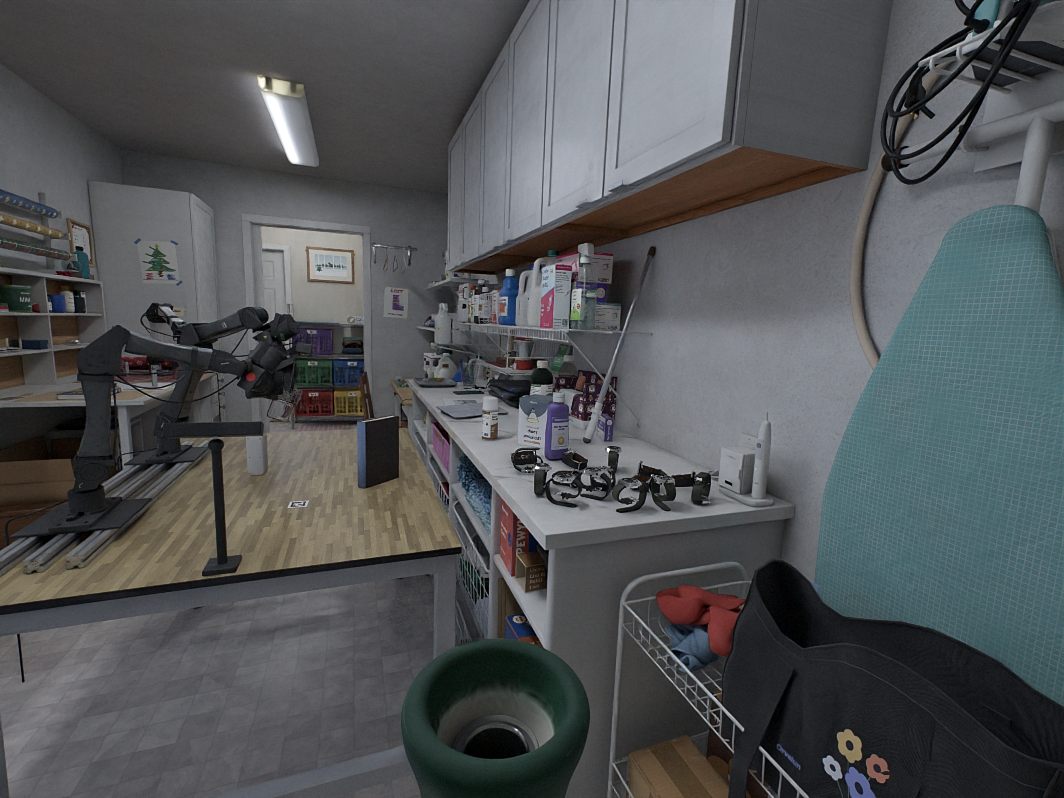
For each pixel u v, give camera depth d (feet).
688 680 3.505
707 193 3.879
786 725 2.013
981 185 2.477
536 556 3.827
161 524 4.085
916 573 2.517
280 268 18.858
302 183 13.321
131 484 4.711
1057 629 2.035
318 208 13.540
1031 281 2.058
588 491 3.610
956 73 1.897
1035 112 2.125
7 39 7.249
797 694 1.984
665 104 3.138
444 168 12.174
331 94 8.400
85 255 9.599
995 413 2.184
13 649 6.263
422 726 0.448
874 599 2.726
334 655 6.289
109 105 9.365
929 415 2.425
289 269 18.687
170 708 5.400
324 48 6.980
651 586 3.260
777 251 3.626
